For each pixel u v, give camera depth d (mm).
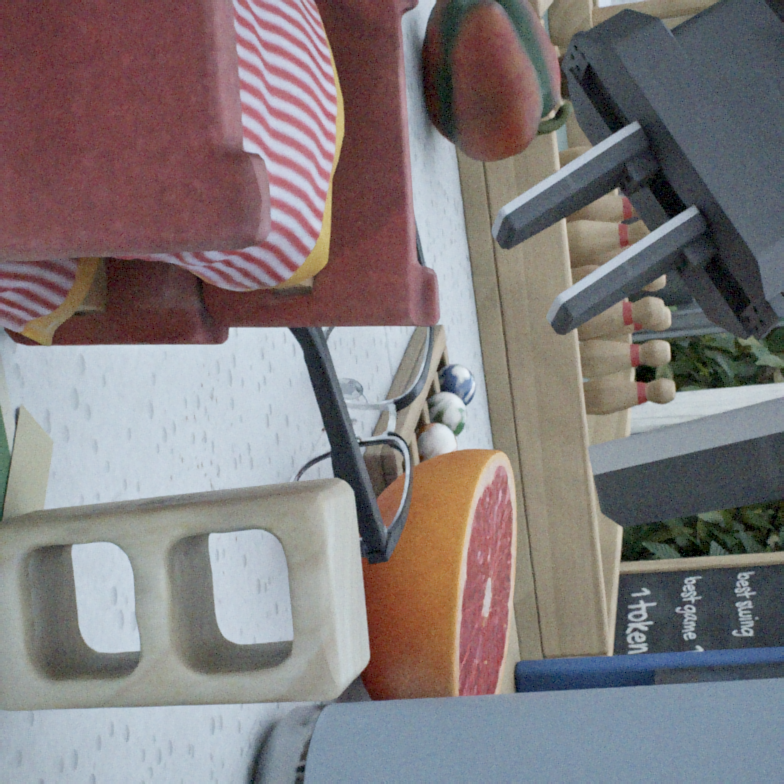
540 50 816
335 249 303
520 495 992
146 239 192
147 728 382
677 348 2927
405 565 538
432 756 440
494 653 600
